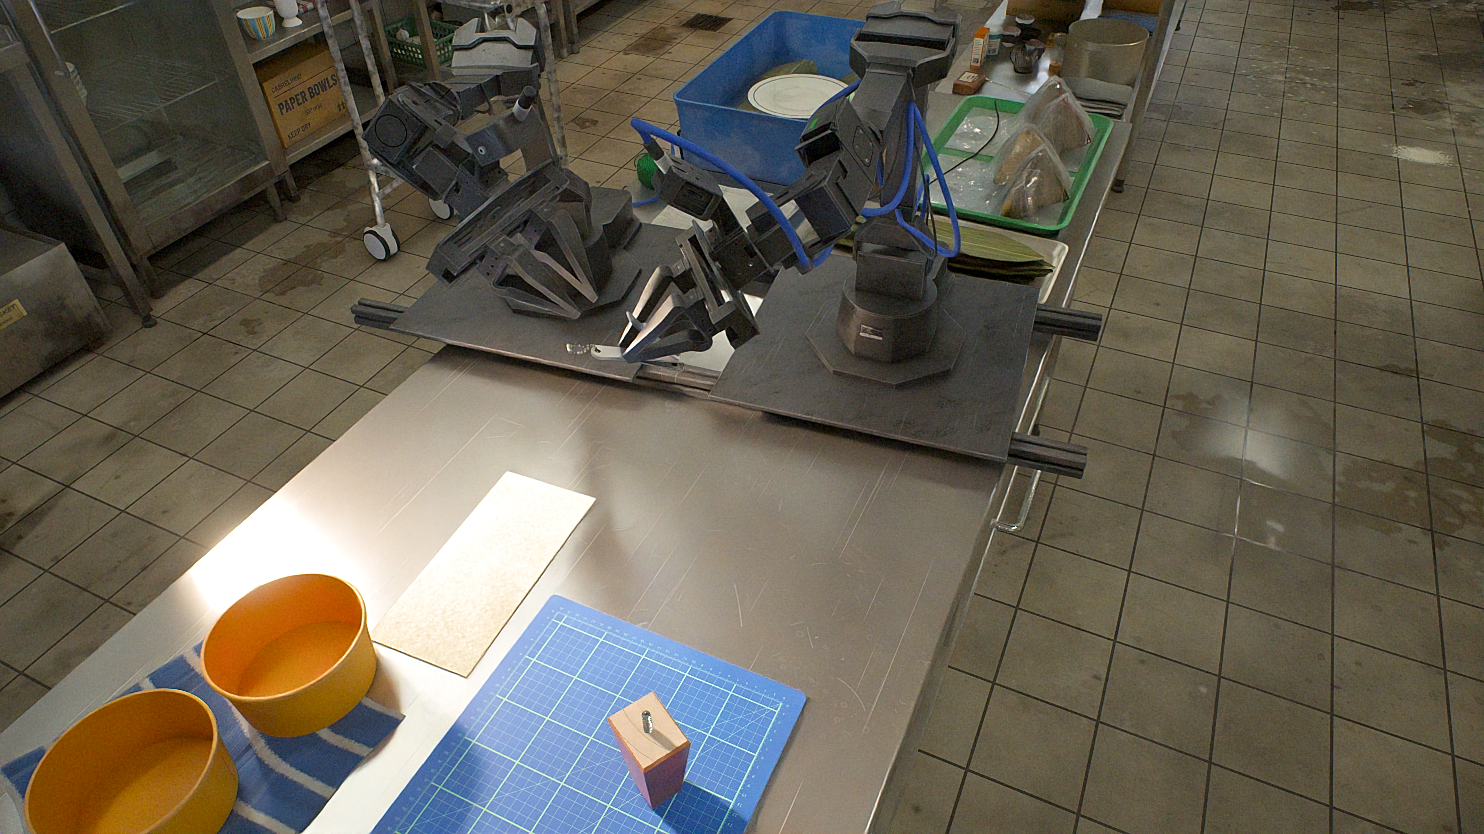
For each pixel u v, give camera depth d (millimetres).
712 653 977
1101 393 2529
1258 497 2236
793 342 1310
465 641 991
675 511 1127
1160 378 2571
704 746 897
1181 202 3278
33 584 2111
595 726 915
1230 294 2860
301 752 902
